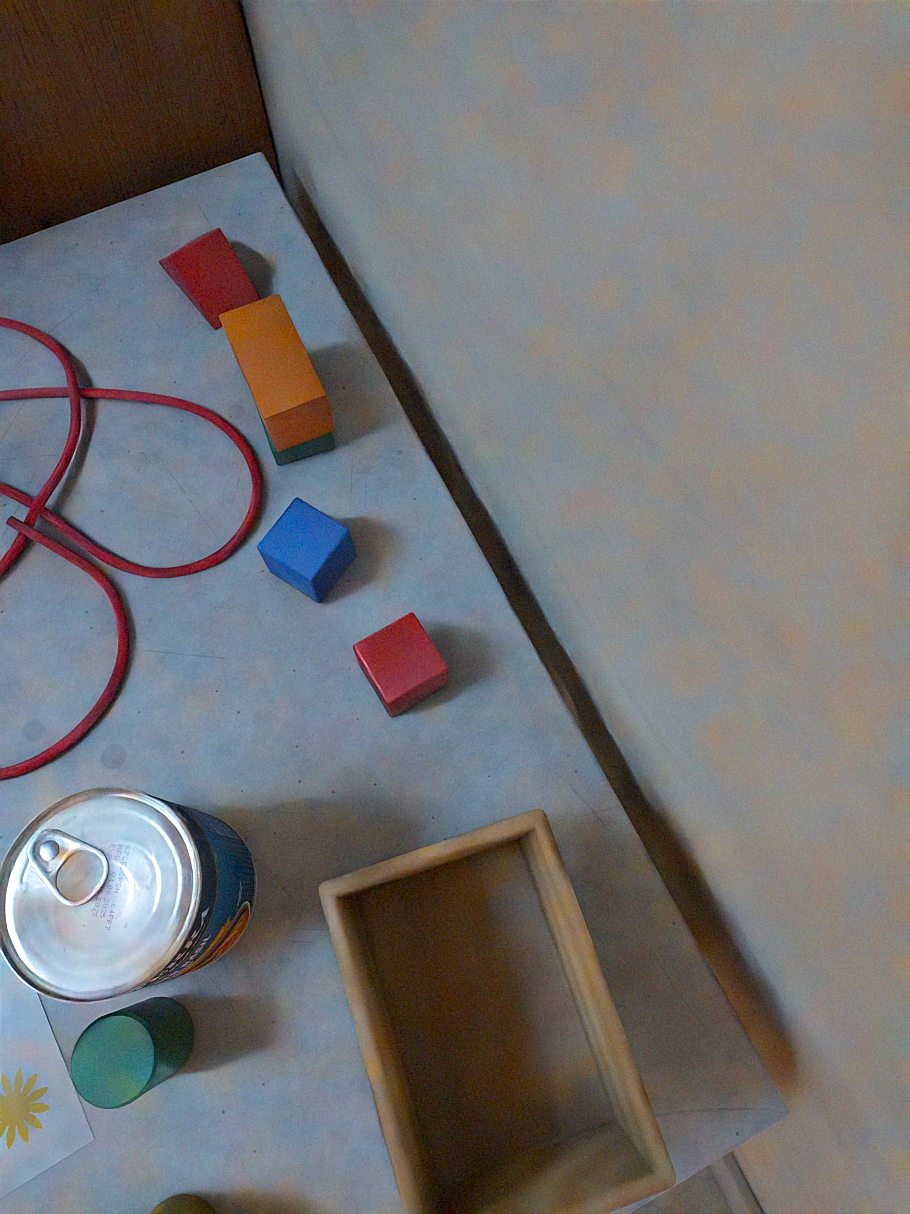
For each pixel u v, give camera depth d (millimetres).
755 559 261
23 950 344
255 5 540
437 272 431
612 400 306
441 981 435
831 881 311
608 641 434
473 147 323
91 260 592
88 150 609
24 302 580
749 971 456
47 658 498
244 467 540
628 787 525
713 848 422
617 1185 338
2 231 633
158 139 626
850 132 160
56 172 612
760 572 262
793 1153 540
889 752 239
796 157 175
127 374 562
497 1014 430
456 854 379
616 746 509
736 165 193
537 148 276
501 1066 422
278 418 489
